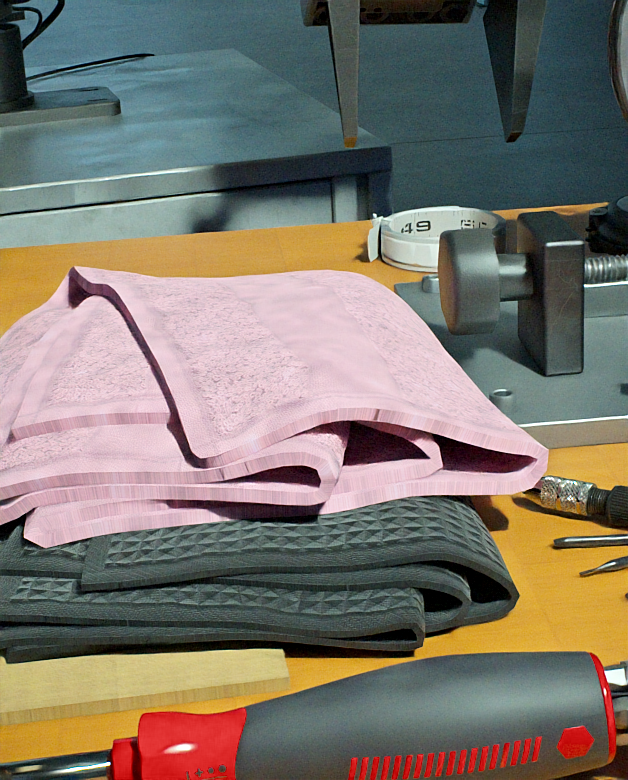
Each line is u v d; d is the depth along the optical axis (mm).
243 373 446
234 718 334
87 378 464
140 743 330
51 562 418
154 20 8560
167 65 1334
